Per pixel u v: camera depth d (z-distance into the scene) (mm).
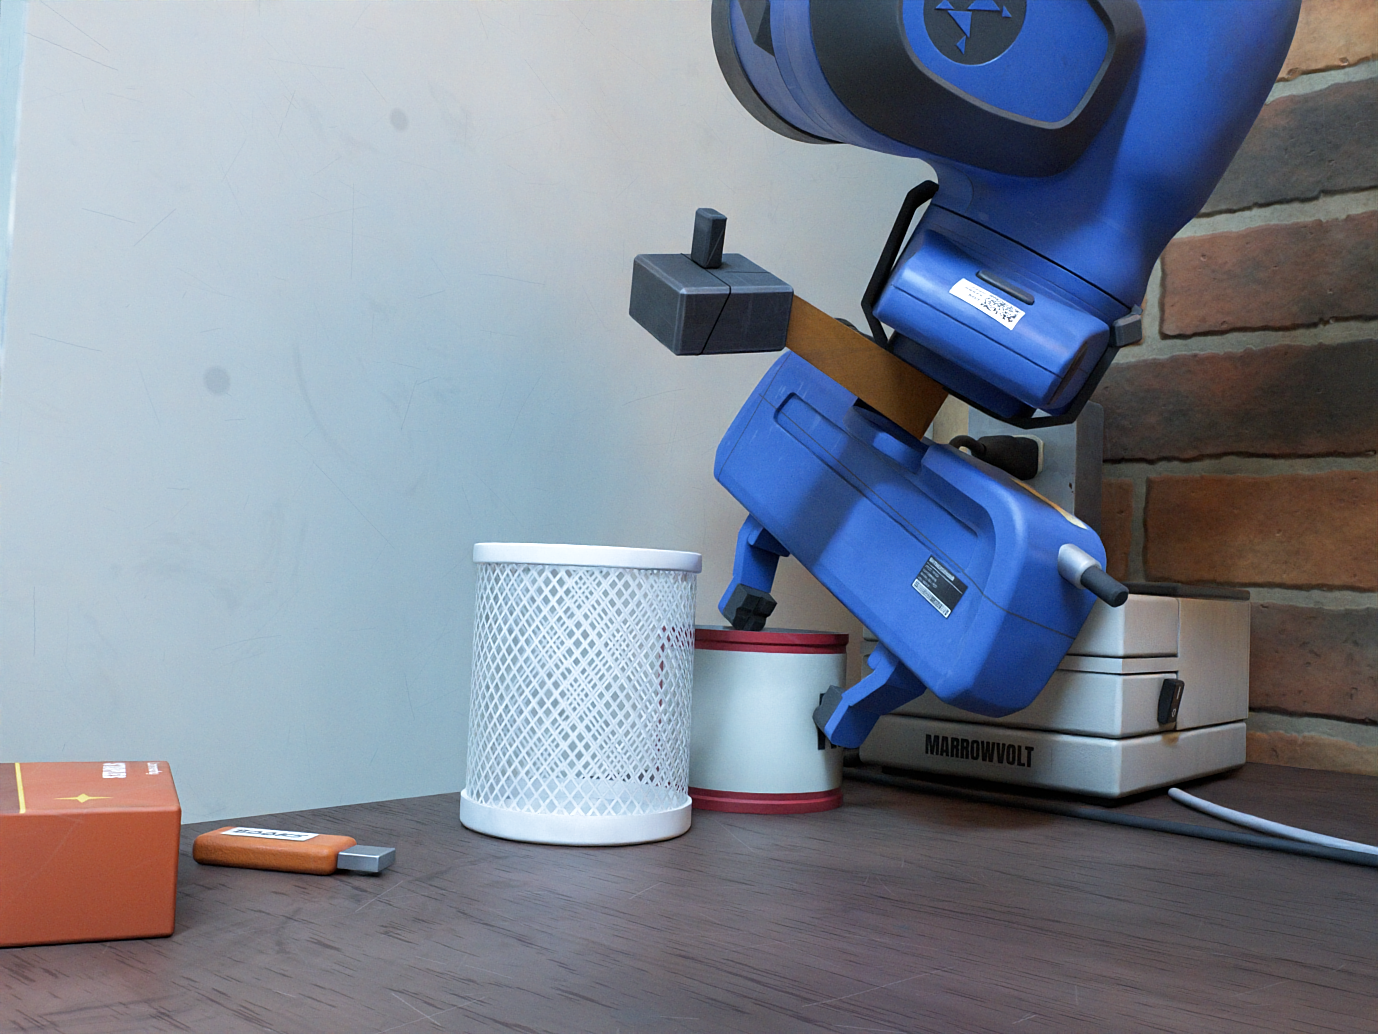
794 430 538
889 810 504
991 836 457
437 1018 241
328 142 507
